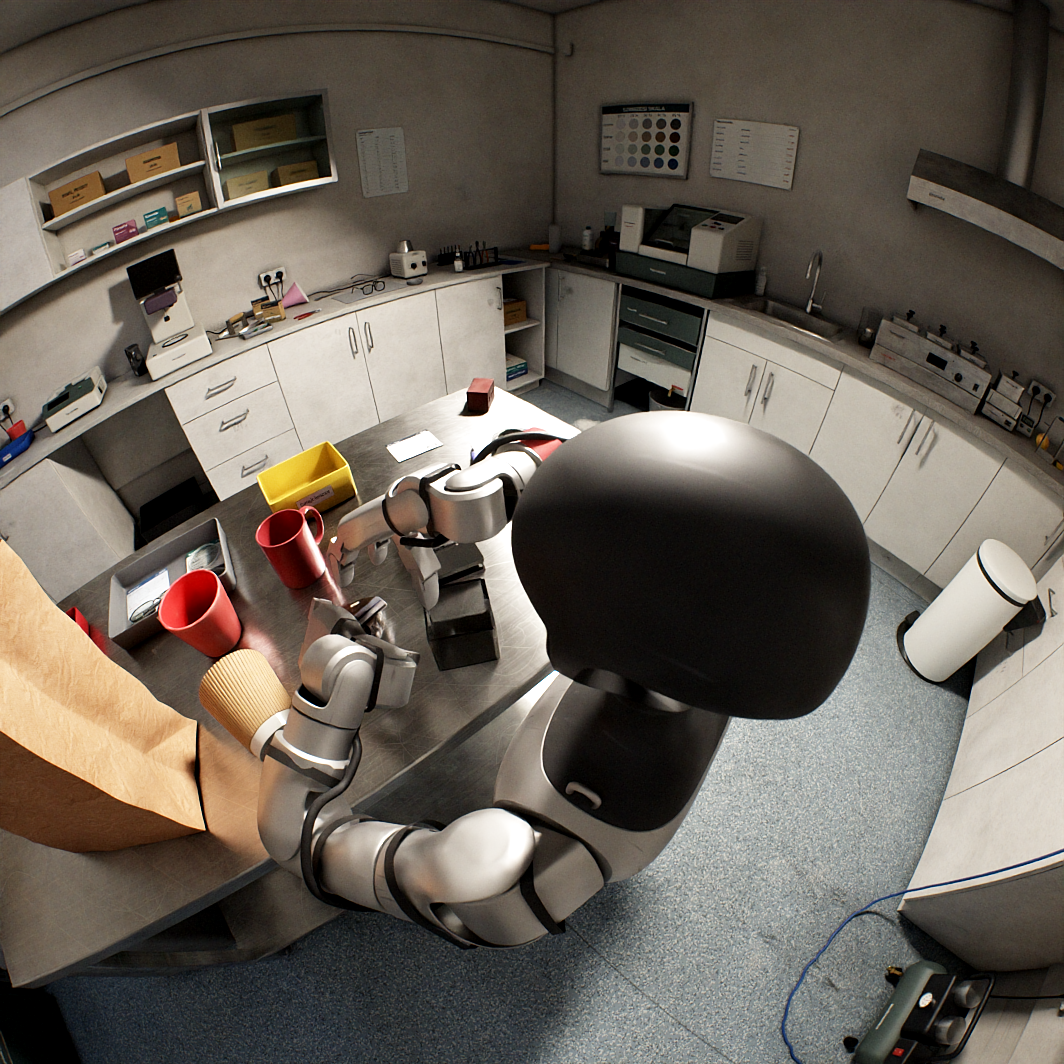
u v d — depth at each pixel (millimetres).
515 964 807
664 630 119
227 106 992
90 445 1559
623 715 218
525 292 2598
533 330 2739
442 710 486
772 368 1732
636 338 2267
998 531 1141
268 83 1170
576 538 131
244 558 661
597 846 204
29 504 1083
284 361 1700
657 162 1983
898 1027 384
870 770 1100
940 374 1175
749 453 121
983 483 1141
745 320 1677
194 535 659
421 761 449
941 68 596
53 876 240
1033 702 708
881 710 1252
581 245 2794
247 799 387
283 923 709
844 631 105
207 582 527
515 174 2393
